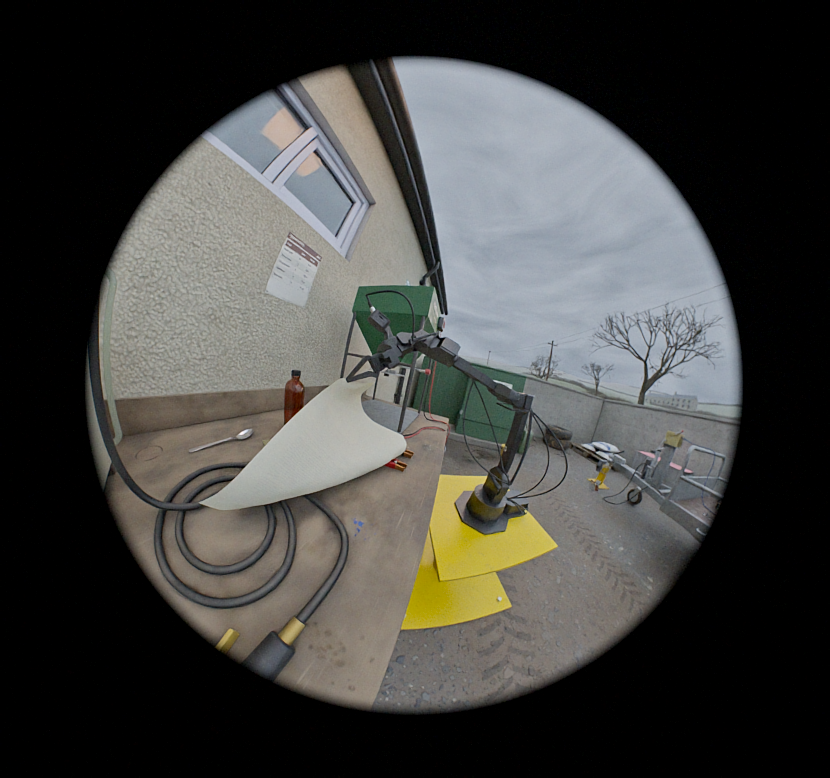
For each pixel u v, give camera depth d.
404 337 0.352
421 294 0.585
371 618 0.065
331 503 0.228
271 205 0.237
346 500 0.247
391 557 0.155
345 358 0.702
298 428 0.198
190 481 0.098
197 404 0.216
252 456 0.245
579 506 0.787
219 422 0.279
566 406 2.725
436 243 1.516
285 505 0.174
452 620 0.214
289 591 0.064
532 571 0.376
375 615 0.070
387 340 0.339
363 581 0.110
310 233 0.443
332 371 0.899
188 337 0.187
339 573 0.107
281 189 0.247
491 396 2.049
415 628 0.186
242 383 0.397
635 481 0.548
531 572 0.372
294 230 0.373
